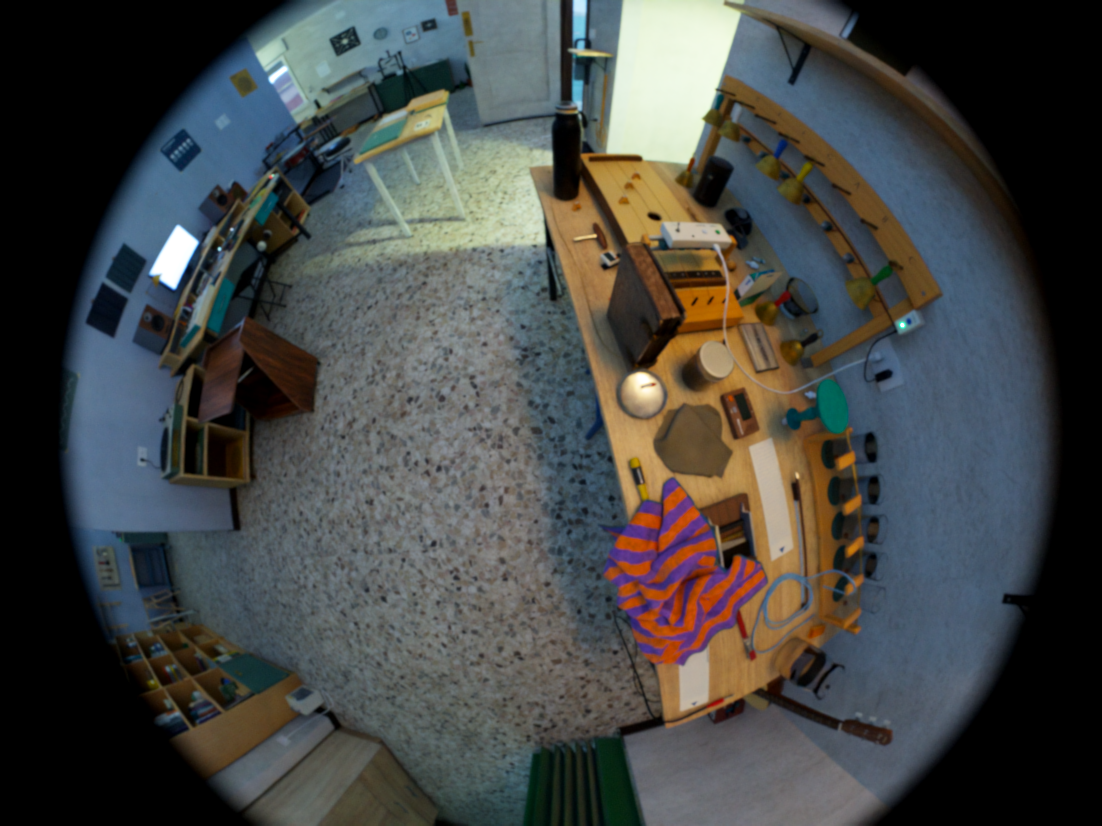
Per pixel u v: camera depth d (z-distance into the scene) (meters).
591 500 1.230
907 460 0.332
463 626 1.114
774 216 0.559
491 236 1.511
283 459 1.258
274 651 0.970
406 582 1.151
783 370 0.541
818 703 0.448
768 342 0.540
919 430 0.293
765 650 0.420
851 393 0.501
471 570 1.170
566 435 1.283
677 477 0.500
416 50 1.332
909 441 0.325
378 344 1.381
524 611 1.135
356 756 0.635
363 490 1.233
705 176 0.548
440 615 1.123
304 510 1.204
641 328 0.409
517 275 1.446
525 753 0.934
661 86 0.923
